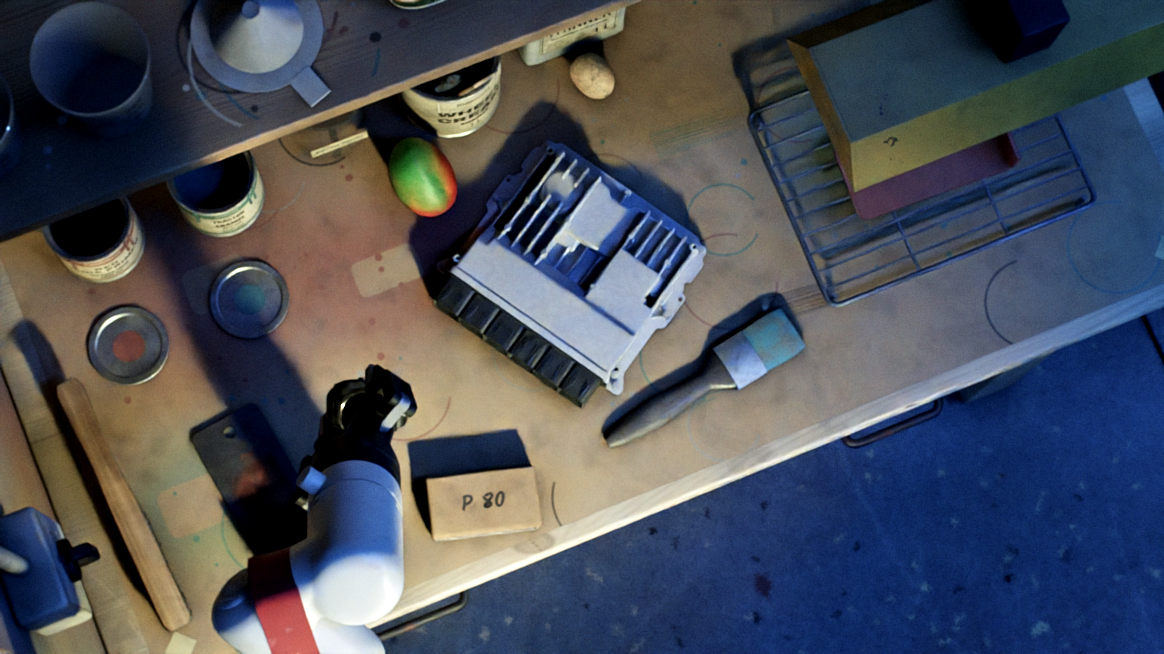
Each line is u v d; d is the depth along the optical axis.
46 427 2.356
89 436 2.313
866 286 2.419
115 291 2.386
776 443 2.383
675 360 2.395
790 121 2.451
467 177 2.425
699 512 3.231
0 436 2.186
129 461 2.352
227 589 1.805
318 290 2.395
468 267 2.364
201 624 2.323
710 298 2.410
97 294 2.385
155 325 2.378
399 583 1.782
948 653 3.206
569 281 2.381
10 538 1.876
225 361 2.376
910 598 3.219
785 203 2.394
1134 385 3.292
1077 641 3.217
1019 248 2.434
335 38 1.991
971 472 3.258
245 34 1.950
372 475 1.859
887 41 1.983
